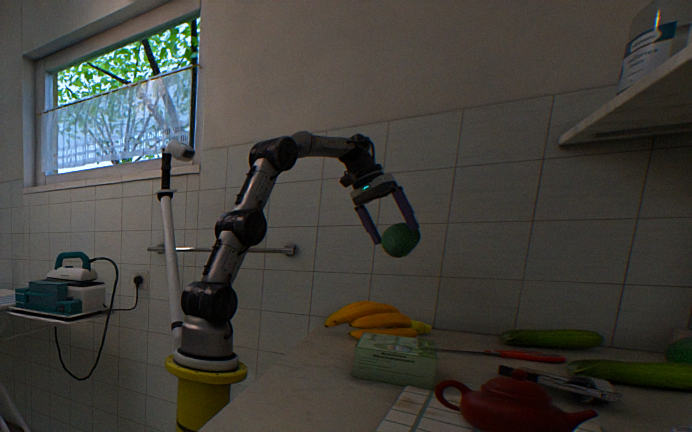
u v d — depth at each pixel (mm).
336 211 1268
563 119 949
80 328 2052
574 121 938
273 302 1421
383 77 1164
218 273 869
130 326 1843
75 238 2010
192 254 1605
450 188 1090
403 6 1119
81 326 2046
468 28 1041
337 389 693
